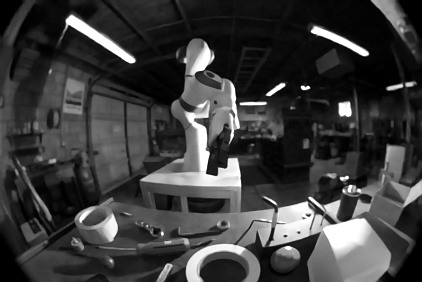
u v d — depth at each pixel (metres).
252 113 6.117
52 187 0.929
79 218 0.174
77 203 1.360
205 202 1.760
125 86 3.010
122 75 2.450
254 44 1.884
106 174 2.257
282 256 0.128
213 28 1.461
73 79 1.371
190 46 0.526
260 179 2.890
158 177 0.590
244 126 6.190
